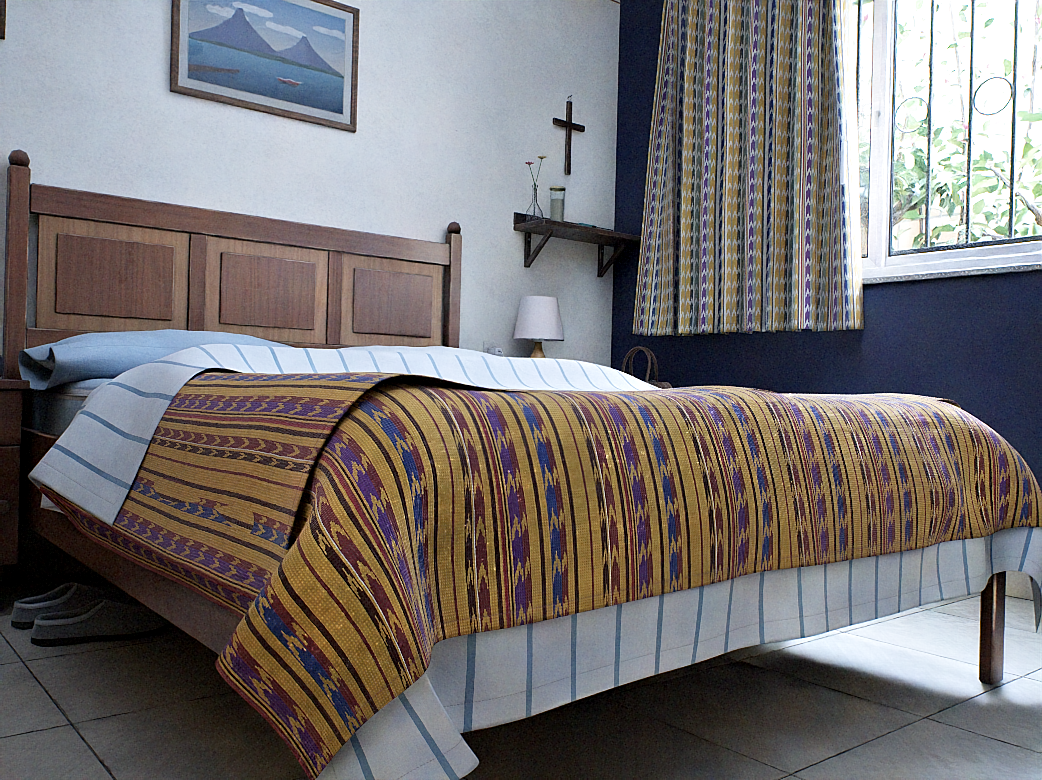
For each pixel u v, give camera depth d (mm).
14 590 2346
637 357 3743
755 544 1264
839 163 2903
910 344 2827
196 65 2730
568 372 2246
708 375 3450
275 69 2888
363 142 3102
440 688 938
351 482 890
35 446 2086
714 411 1288
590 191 3775
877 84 2980
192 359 1592
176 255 2668
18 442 2093
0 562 2073
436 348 2802
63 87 2511
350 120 3056
